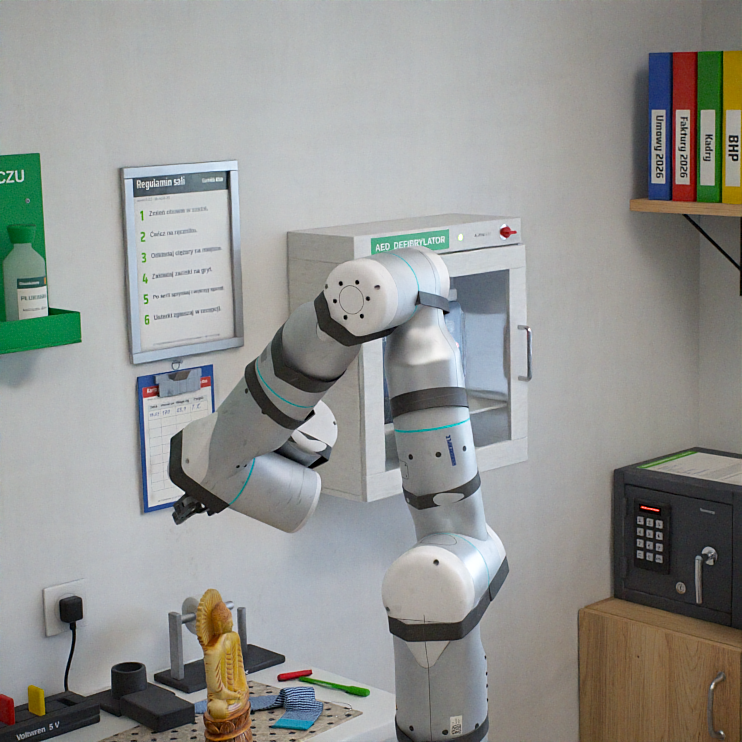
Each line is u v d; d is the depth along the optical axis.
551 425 3.791
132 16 2.926
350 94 3.283
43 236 2.842
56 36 2.828
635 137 3.885
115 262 2.955
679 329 4.073
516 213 3.639
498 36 3.545
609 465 3.946
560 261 3.753
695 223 3.849
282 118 3.175
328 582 3.379
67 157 2.867
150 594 3.082
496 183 3.587
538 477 3.779
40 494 2.901
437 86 3.440
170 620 3.007
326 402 3.192
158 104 2.982
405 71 3.375
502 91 3.570
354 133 3.301
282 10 3.148
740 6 3.925
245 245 3.147
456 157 3.498
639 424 4.006
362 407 3.126
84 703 2.858
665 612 3.870
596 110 3.782
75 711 2.829
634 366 3.971
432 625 2.281
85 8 2.860
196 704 2.913
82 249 2.906
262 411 2.405
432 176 3.457
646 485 3.868
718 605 3.773
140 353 2.996
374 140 3.338
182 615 3.016
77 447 2.942
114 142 2.928
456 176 3.504
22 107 2.799
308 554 3.335
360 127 3.310
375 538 3.455
